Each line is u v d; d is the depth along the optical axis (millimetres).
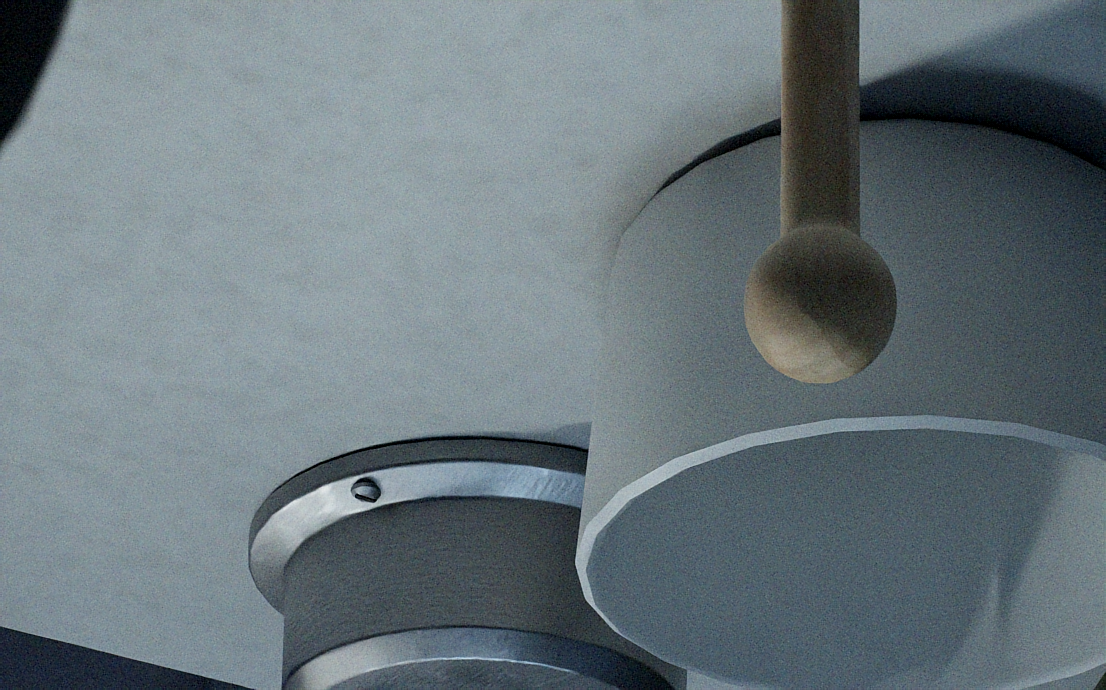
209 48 372
